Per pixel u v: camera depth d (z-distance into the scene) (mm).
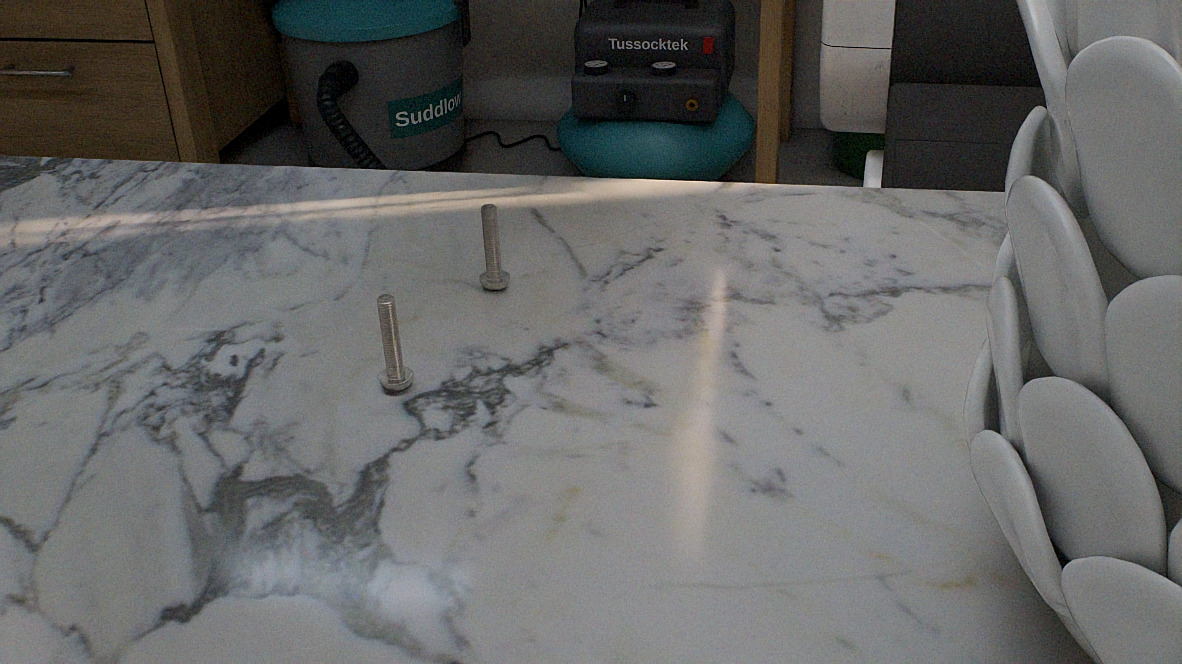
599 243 687
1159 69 277
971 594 430
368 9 2368
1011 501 357
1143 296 295
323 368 582
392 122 2463
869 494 481
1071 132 325
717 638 417
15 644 430
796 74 2771
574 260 670
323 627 430
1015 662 402
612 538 465
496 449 519
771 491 486
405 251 689
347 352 594
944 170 791
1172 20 278
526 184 764
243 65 2722
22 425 551
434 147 2539
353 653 418
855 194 730
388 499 492
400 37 2381
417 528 475
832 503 478
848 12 775
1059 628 415
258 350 600
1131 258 312
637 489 490
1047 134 396
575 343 592
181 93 2406
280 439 532
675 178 2378
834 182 2549
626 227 704
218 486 504
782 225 697
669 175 2367
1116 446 314
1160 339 297
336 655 418
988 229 681
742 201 728
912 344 578
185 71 2408
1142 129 291
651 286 640
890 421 524
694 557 453
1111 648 343
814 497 481
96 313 640
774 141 2221
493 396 555
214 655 420
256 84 2788
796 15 2707
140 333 620
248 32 2736
